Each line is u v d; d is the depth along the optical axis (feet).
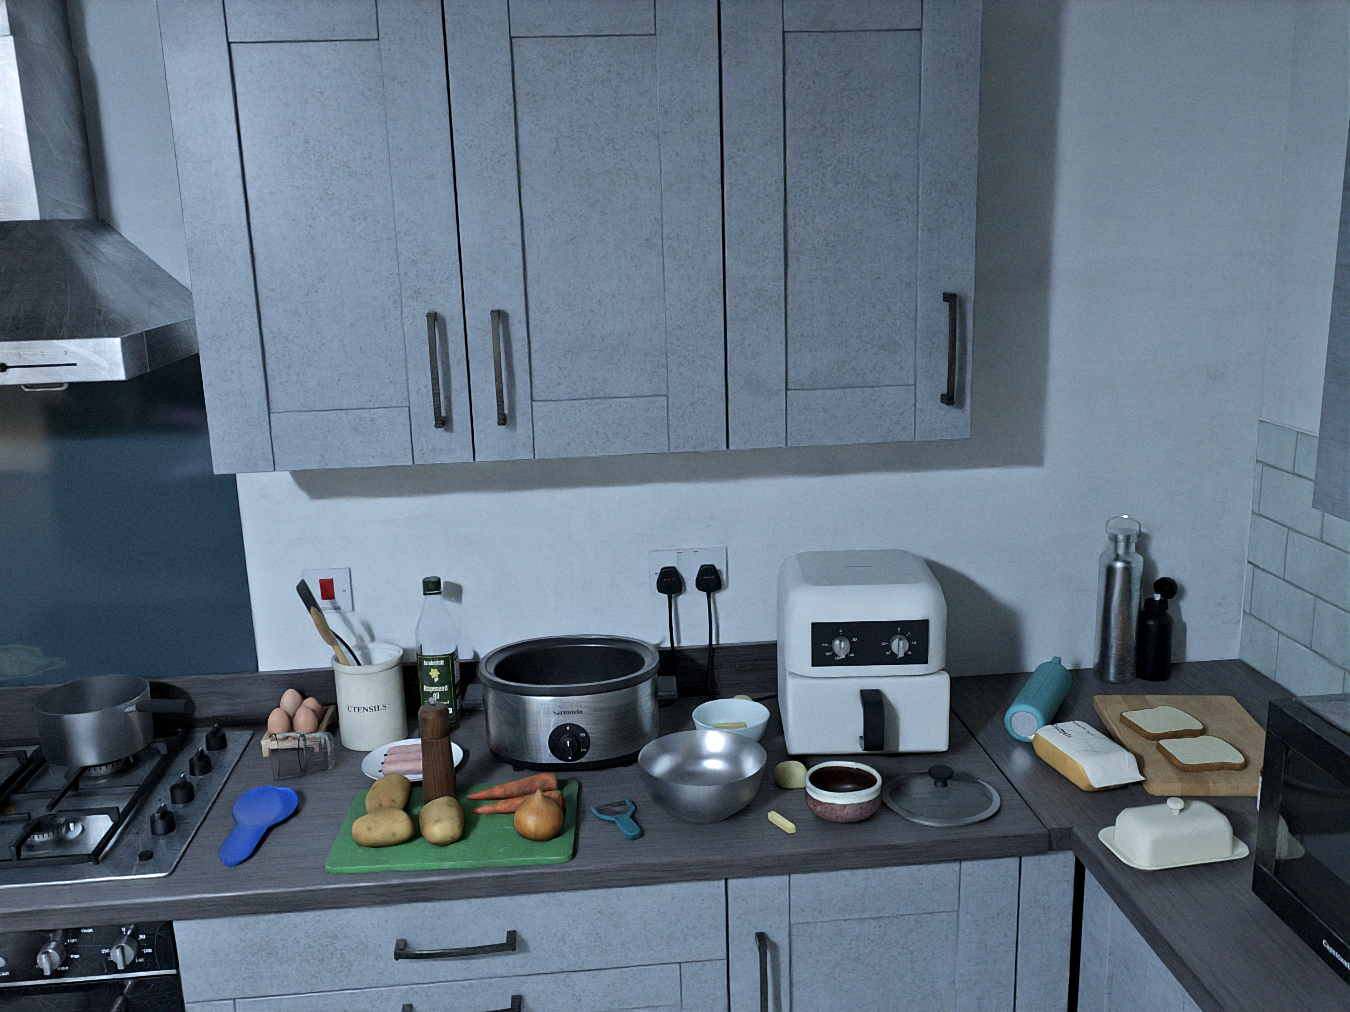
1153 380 7.594
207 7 5.653
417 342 6.096
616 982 6.011
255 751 7.142
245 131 5.825
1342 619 6.964
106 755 6.656
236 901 5.650
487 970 5.929
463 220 5.979
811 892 5.992
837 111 6.053
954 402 6.302
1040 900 6.120
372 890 5.700
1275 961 4.898
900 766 6.697
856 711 6.602
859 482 7.575
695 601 7.659
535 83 5.894
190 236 5.881
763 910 5.991
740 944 6.023
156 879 5.775
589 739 6.612
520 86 5.891
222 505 7.226
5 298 5.618
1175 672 7.896
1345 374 5.214
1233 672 7.866
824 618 6.480
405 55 5.779
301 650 7.501
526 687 6.546
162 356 6.007
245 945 5.781
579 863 5.800
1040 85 7.111
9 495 7.099
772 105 5.985
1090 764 6.276
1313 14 6.988
